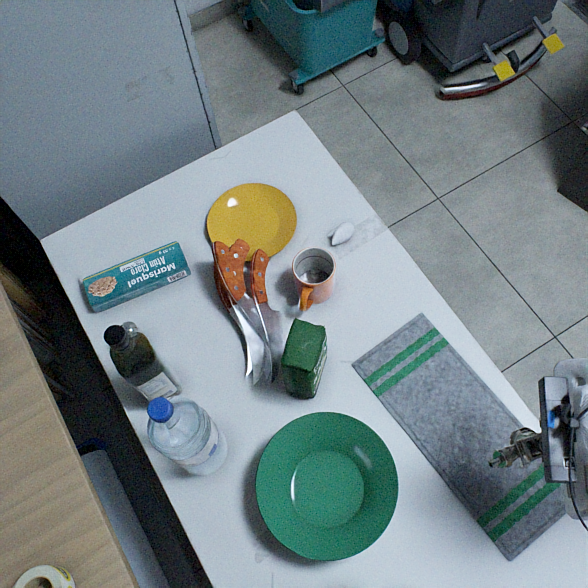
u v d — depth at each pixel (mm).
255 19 2541
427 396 1131
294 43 2189
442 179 2198
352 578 1017
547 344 1938
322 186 1328
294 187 1329
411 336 1179
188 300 1230
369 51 2401
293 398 1142
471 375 1144
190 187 1338
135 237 1292
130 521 1476
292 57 2290
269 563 1031
